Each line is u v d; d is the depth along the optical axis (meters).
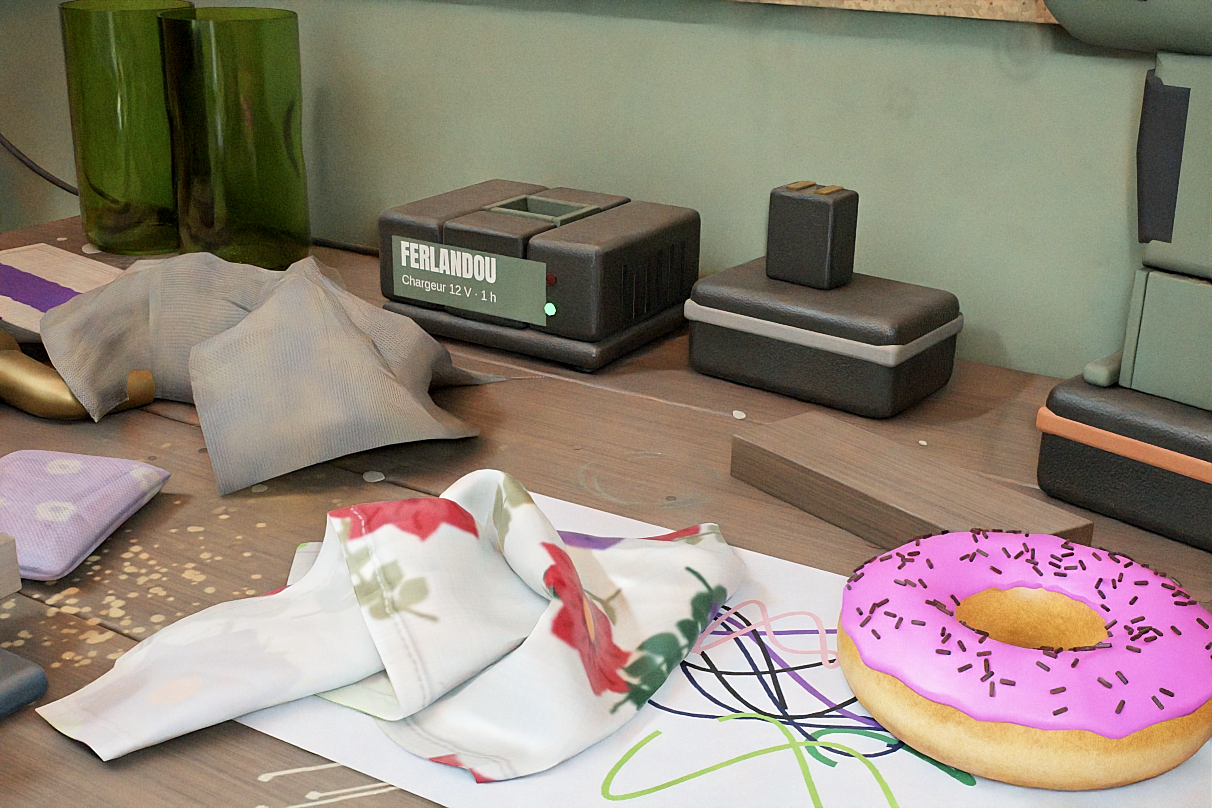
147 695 0.393
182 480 0.549
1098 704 0.355
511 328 0.683
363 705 0.400
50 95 1.008
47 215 1.048
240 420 0.532
